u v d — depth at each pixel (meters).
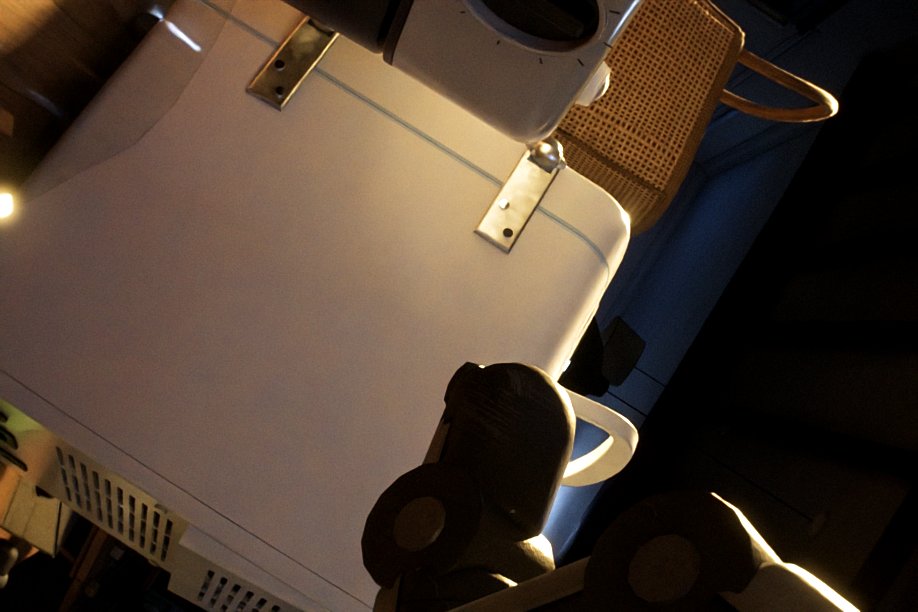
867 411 4.458
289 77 0.647
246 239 0.614
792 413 5.254
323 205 0.630
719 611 0.111
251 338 0.598
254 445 0.581
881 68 6.638
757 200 8.579
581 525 6.638
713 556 0.115
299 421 0.590
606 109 1.062
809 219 6.619
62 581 5.152
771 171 8.700
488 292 0.636
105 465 0.562
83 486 0.634
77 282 0.586
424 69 0.498
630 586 0.118
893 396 4.304
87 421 0.565
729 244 8.610
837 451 4.282
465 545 0.162
